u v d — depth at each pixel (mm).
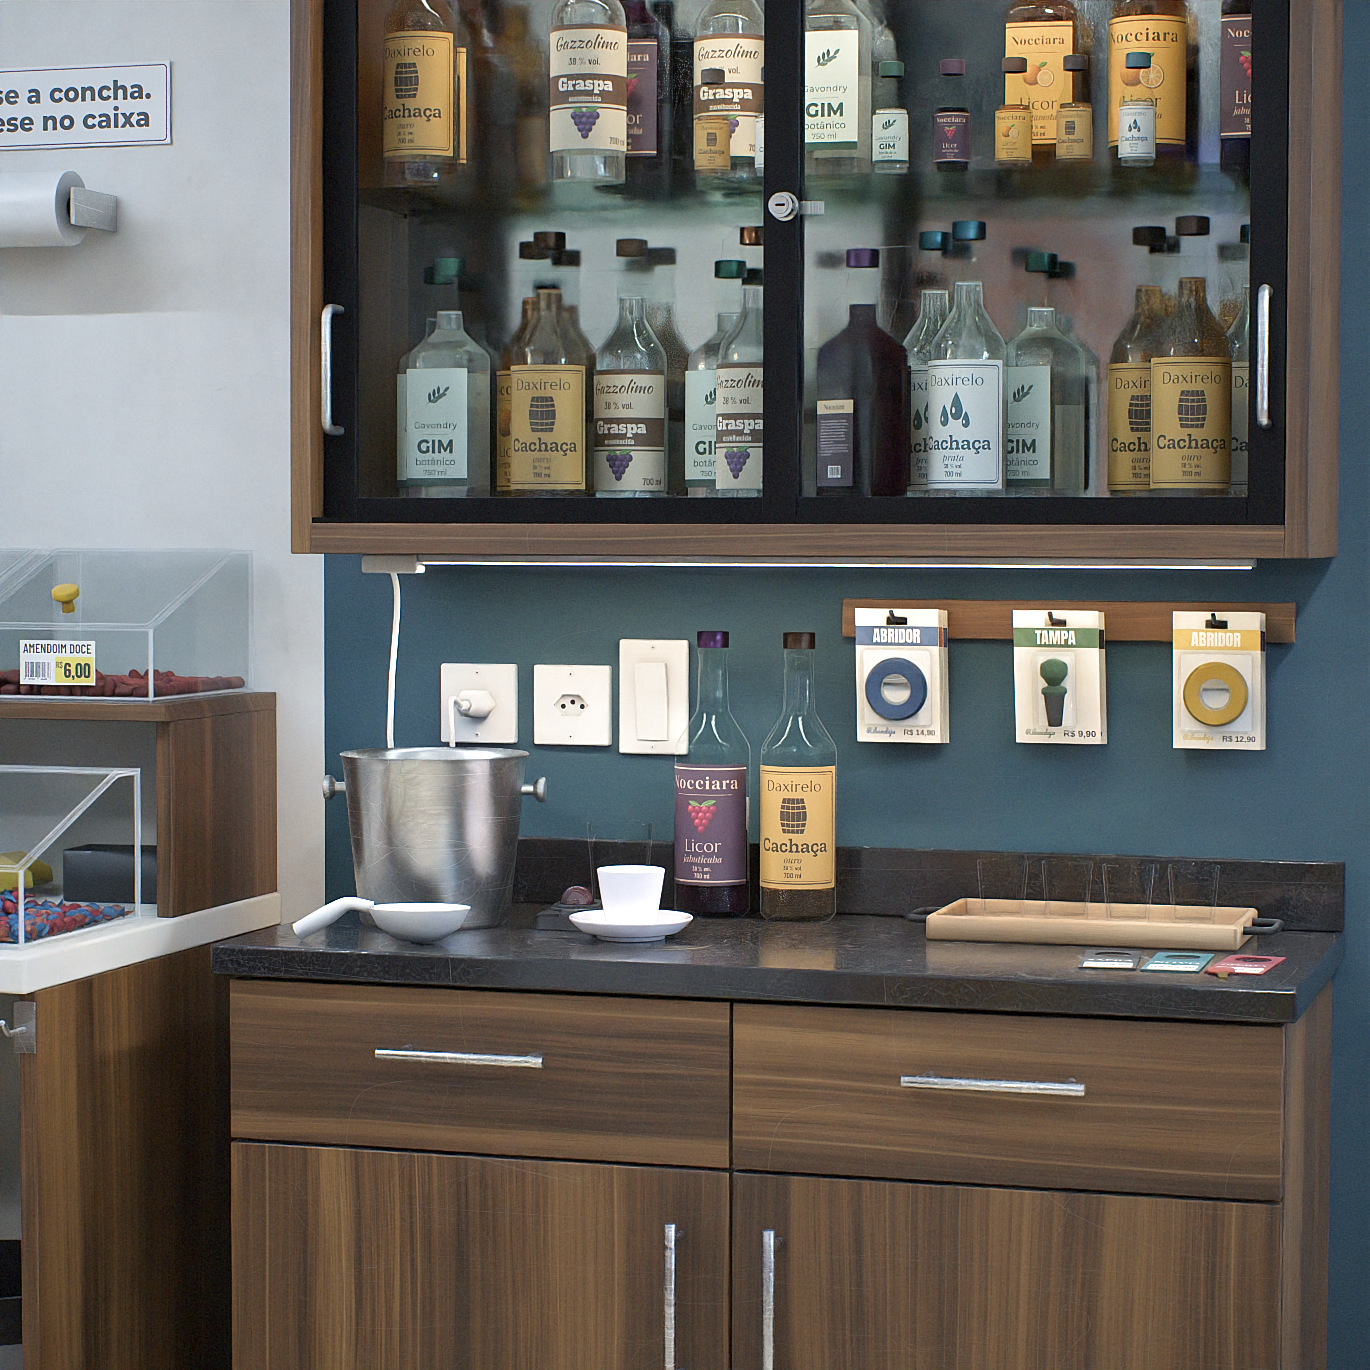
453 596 3474
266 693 3511
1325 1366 3232
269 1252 3108
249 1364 3119
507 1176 3034
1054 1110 2883
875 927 3240
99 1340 3144
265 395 3526
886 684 3278
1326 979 3045
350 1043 3074
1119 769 3277
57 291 3592
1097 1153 2873
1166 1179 2856
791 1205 2956
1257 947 3088
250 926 3468
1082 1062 2873
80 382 3589
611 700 3428
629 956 3012
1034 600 3281
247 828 3468
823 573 3356
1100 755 3282
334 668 3517
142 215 3559
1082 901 3276
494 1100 3035
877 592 3341
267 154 3513
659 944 3101
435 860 3184
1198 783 3255
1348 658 3207
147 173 3555
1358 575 3200
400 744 3499
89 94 3567
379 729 3506
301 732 3532
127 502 3579
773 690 3377
